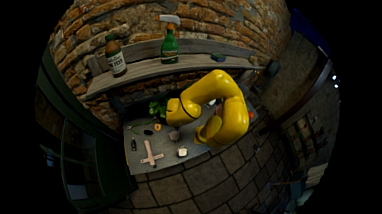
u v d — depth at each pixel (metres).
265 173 0.976
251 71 1.063
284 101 1.387
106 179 0.362
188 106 0.266
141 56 0.382
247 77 1.186
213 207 0.688
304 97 0.453
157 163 0.475
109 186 0.336
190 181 1.000
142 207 0.571
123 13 0.182
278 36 0.545
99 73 0.295
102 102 0.516
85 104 0.406
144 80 0.594
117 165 0.672
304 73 0.603
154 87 0.697
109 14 0.139
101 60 0.266
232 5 0.278
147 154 0.500
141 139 0.556
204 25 0.400
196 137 0.586
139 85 0.596
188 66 0.375
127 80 0.291
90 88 0.238
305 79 0.617
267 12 0.257
